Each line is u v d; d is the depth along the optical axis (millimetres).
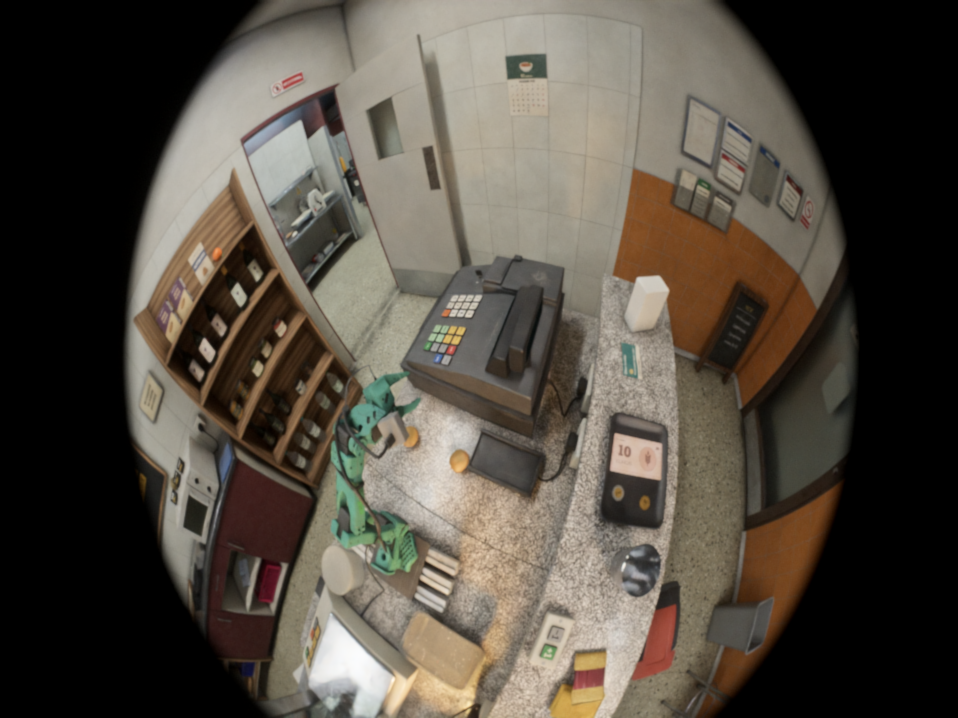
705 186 779
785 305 676
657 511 314
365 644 275
